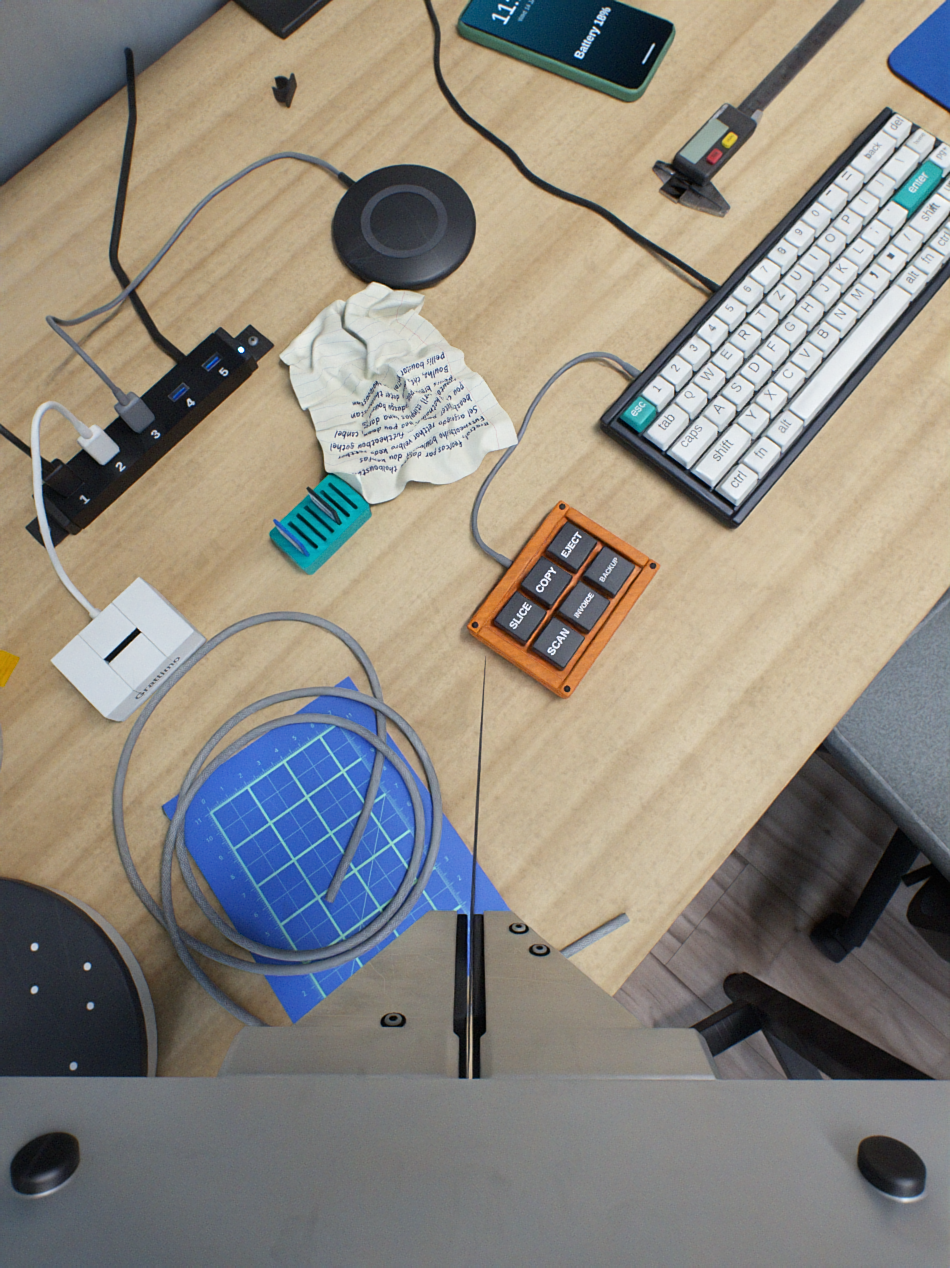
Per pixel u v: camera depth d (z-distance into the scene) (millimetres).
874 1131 84
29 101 579
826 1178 78
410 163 578
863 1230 73
